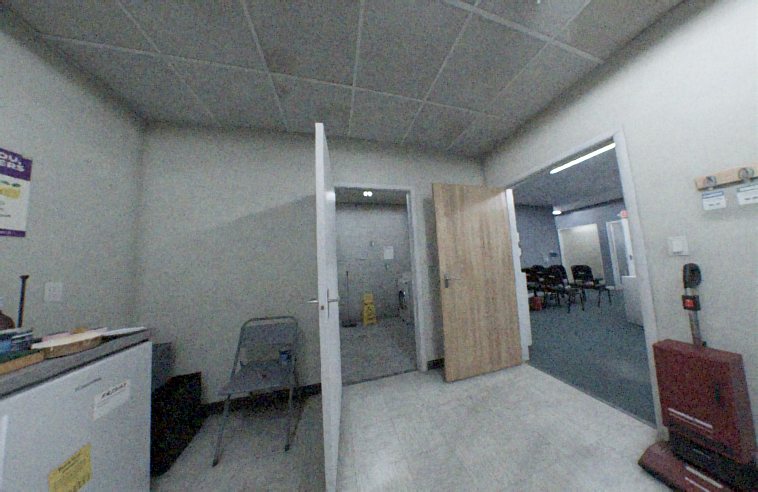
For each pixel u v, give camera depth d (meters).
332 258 1.391
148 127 1.540
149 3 0.865
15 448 0.519
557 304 4.089
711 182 0.900
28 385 0.585
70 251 1.064
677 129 1.002
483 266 1.961
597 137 1.326
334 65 1.229
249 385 1.173
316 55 1.159
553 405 1.388
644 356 1.922
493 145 2.226
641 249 1.142
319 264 0.960
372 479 0.974
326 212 1.104
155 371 1.248
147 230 1.475
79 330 0.866
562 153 1.548
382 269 4.113
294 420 1.393
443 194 1.934
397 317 4.026
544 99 1.570
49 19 0.886
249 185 1.709
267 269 1.683
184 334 1.475
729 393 0.744
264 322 1.635
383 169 2.074
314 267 1.791
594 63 1.272
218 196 1.634
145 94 1.319
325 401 0.903
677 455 0.901
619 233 5.625
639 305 2.721
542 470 0.961
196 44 1.049
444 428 1.264
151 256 1.466
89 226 1.157
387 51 1.158
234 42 1.055
